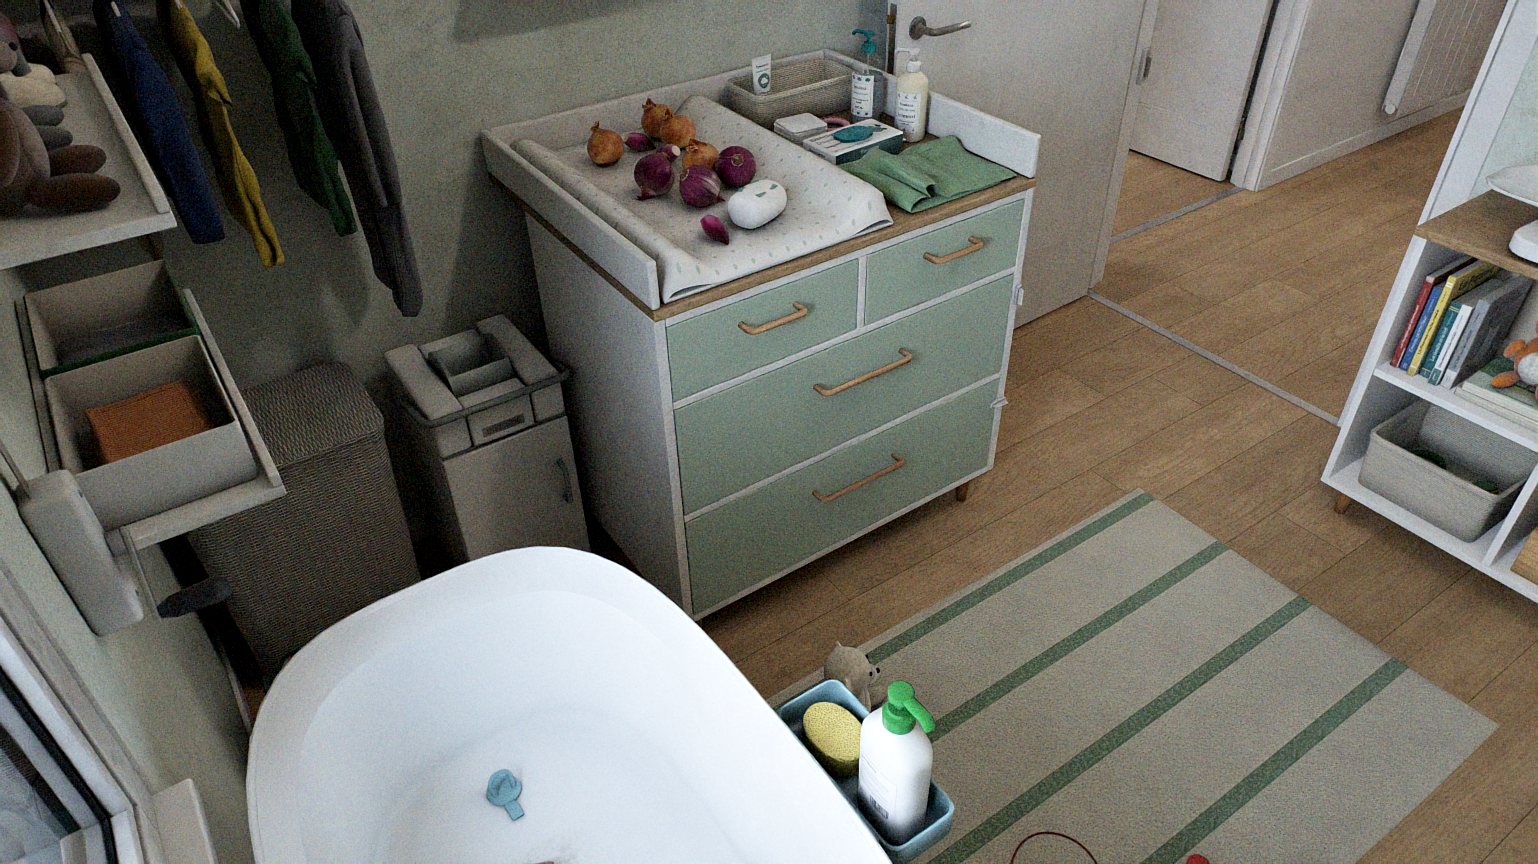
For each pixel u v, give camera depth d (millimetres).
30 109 1151
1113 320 3320
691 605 2144
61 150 1039
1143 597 2352
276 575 2020
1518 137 2258
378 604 1192
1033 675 2179
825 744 1060
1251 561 2445
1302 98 3932
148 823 914
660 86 2326
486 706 1257
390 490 2078
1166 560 2445
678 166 2099
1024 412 2933
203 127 1769
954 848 1871
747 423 1965
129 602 1004
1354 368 3077
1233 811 1921
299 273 2069
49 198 981
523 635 1247
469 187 2184
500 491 2173
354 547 2093
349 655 1147
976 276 2144
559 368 2129
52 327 1452
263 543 1965
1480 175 2347
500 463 2136
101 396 1294
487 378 2106
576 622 1242
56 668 830
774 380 1948
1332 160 4290
